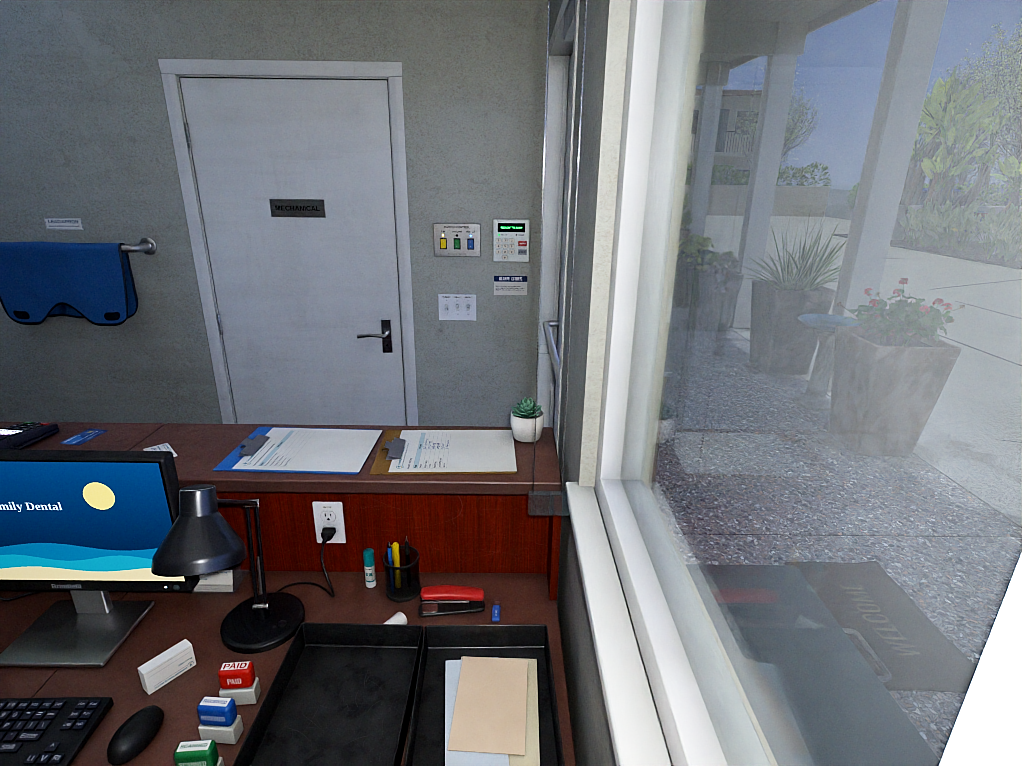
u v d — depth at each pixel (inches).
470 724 39.67
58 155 87.79
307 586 53.42
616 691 26.33
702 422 163.74
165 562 33.80
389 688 42.79
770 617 46.86
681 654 26.15
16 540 44.55
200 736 38.49
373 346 99.05
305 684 43.04
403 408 103.10
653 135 33.39
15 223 91.31
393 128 86.54
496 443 54.23
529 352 98.76
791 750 35.98
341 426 57.84
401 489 47.94
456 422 103.37
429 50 82.84
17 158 87.94
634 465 40.94
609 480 41.05
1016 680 8.19
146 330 97.43
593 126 38.35
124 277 90.06
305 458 50.95
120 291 90.82
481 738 38.69
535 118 85.96
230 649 46.18
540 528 53.89
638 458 40.75
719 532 113.10
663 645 26.64
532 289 94.95
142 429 56.65
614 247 36.71
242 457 51.06
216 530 35.43
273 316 97.21
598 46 36.59
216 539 35.10
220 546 35.03
